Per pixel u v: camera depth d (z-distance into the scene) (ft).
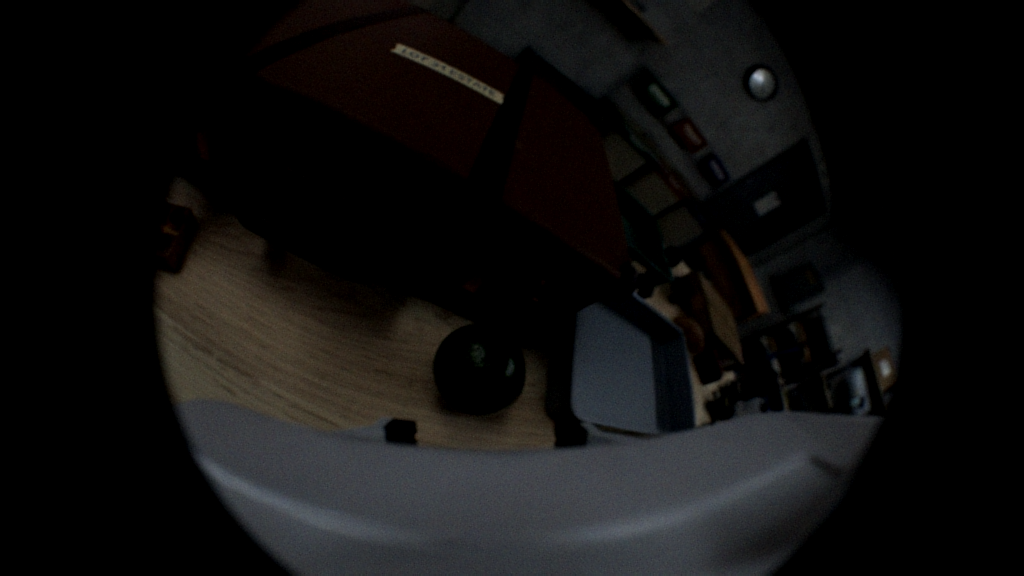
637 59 4.867
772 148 5.724
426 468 0.170
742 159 6.306
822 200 6.384
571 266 0.734
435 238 0.673
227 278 0.511
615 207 0.971
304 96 0.360
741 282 4.121
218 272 0.493
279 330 0.584
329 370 0.641
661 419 1.479
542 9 4.170
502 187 0.598
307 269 0.698
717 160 6.352
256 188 0.463
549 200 0.701
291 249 0.506
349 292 0.765
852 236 6.068
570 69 5.327
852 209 6.129
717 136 5.983
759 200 7.579
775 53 3.578
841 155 4.866
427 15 0.861
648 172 5.894
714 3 3.184
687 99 5.396
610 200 0.971
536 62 5.259
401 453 0.187
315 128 0.417
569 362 1.022
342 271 0.568
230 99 0.295
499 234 0.658
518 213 0.610
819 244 7.324
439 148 0.530
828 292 6.592
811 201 6.931
